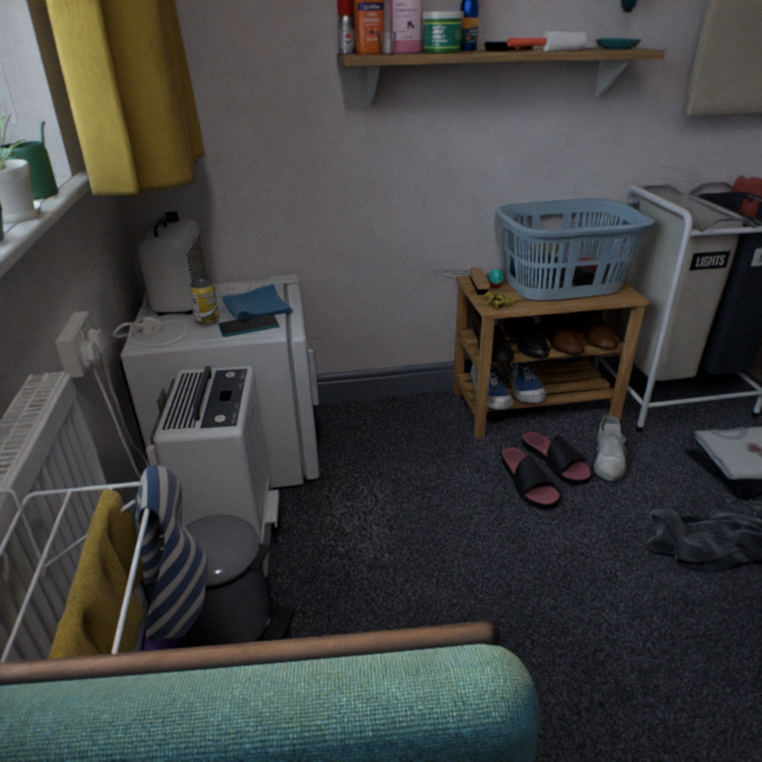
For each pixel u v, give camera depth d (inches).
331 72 66.71
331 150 70.98
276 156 70.31
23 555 30.95
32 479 32.83
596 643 54.12
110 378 60.64
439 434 81.46
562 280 74.21
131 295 71.62
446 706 10.23
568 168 76.74
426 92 69.38
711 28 67.97
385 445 79.57
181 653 11.66
